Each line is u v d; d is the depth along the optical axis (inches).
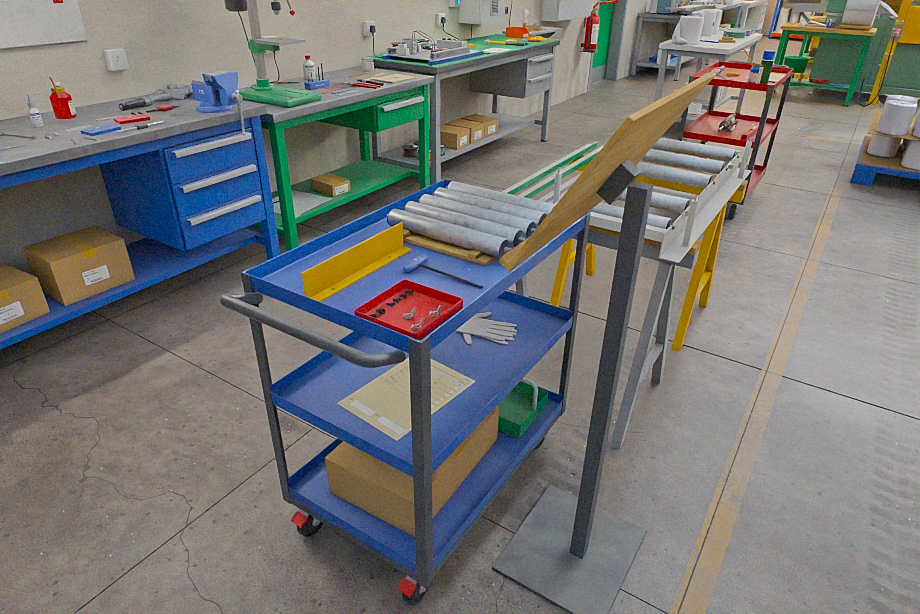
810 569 66.79
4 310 91.04
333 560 66.71
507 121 212.04
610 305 51.48
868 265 133.51
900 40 273.73
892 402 92.28
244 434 83.71
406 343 45.19
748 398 92.50
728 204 164.88
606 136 224.25
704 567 66.76
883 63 274.13
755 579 65.60
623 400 81.13
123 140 90.50
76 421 85.39
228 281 121.90
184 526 70.27
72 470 77.43
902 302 119.33
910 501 75.45
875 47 280.29
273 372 96.05
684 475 78.55
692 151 100.09
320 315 49.62
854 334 108.83
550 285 122.85
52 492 74.27
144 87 115.86
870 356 102.88
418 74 151.03
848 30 264.67
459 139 180.17
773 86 136.13
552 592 63.41
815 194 173.12
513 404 80.44
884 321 112.93
